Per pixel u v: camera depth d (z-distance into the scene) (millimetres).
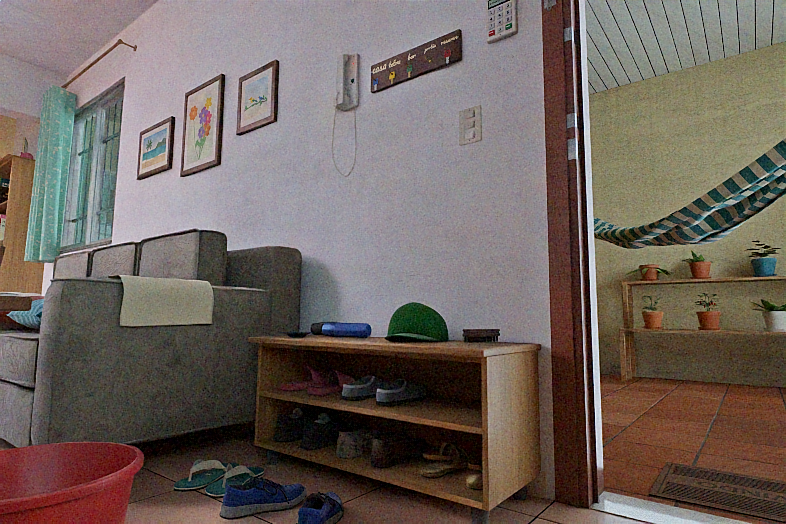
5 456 759
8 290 3811
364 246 1779
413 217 1651
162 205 2810
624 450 1762
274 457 1546
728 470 1538
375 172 1782
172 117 2802
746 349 3662
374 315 1715
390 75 1740
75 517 605
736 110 3857
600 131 4508
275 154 2177
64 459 800
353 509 1192
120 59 3438
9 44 3659
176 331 1477
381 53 1825
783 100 3675
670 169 4109
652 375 4037
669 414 2446
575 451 1233
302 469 1502
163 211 2795
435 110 1638
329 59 2010
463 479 1201
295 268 1884
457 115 1580
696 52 3865
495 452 1082
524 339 1360
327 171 1948
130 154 3164
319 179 1973
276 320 1793
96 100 3743
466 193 1528
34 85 3944
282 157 2143
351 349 1336
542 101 1399
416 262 1623
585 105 1431
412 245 1641
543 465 1292
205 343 1552
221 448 1730
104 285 1337
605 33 3623
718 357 3766
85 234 3621
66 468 797
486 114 1512
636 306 4166
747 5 3286
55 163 3727
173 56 2917
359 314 1760
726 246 3807
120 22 3370
